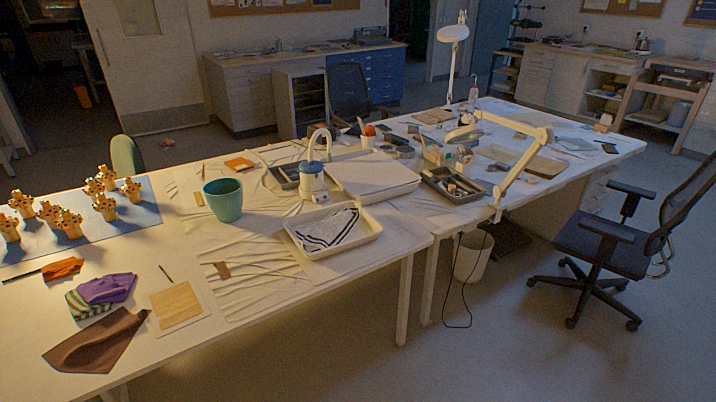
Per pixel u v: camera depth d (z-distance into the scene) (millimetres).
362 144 2557
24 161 4195
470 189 2012
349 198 2015
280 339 2155
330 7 5501
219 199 1718
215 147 4522
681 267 2675
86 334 1259
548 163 2359
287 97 4174
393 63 5448
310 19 5430
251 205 1956
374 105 5639
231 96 4414
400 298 1936
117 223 1813
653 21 4716
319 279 1481
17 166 4086
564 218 2771
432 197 2022
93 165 4105
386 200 2004
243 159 2393
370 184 2016
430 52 6945
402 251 1633
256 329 2216
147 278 1491
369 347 2108
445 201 1986
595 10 5201
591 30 5323
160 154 4350
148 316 1326
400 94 5766
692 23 4411
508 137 2753
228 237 1720
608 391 1885
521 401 1842
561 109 5312
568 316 2296
